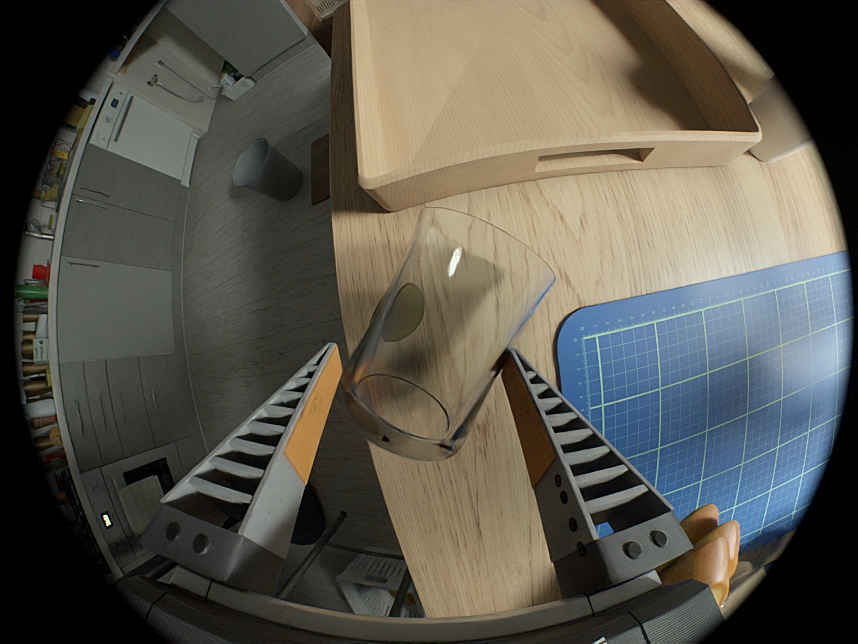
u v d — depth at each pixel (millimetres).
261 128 1235
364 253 194
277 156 896
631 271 149
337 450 1051
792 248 102
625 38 130
